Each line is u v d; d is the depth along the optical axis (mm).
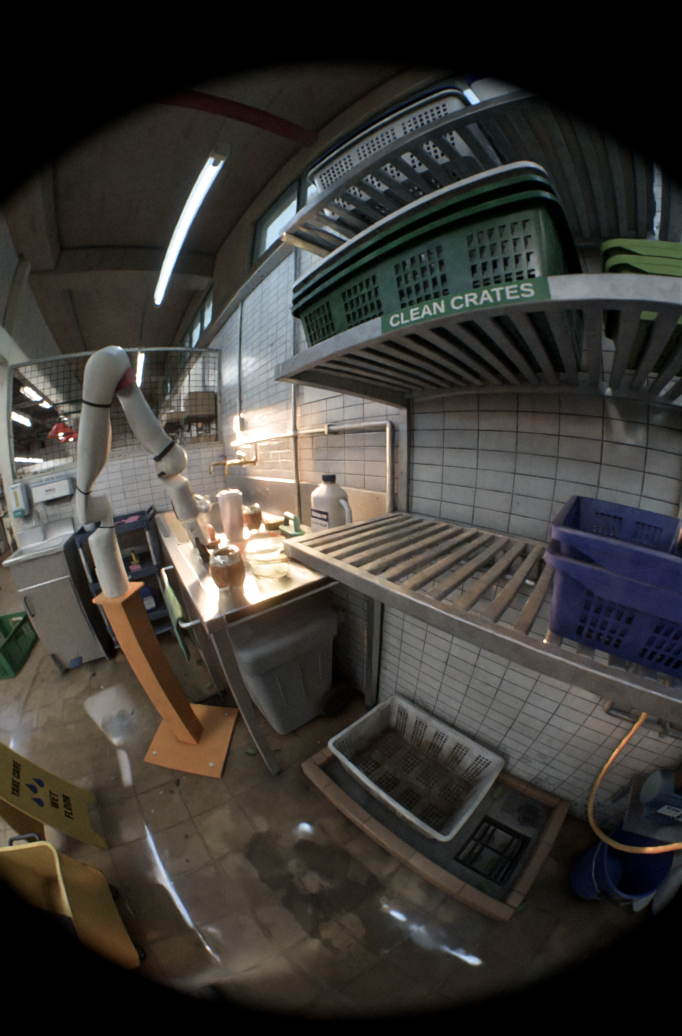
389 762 860
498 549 518
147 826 481
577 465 449
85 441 433
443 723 826
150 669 739
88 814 383
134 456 1472
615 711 399
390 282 272
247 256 1172
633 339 151
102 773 616
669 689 126
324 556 496
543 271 145
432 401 670
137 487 1541
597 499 398
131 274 1186
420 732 978
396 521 745
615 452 378
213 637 565
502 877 348
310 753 948
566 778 518
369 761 869
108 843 341
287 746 976
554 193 79
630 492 372
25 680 883
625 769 364
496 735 727
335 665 1413
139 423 502
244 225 1106
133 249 1035
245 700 661
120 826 432
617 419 355
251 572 781
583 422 413
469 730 815
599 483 421
